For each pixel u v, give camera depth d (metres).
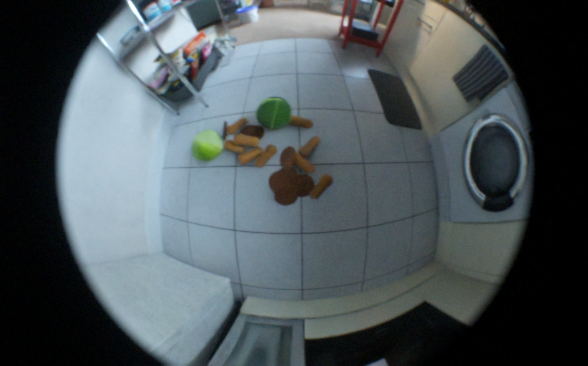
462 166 0.363
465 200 0.338
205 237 0.587
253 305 0.425
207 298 0.289
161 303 0.136
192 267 0.485
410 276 0.455
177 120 0.781
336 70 0.838
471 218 0.265
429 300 0.193
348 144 0.692
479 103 0.185
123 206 0.325
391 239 0.560
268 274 0.541
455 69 0.264
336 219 0.605
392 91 0.782
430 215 0.570
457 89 0.314
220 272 0.536
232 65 0.896
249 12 1.003
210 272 0.532
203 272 0.475
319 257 0.561
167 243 0.562
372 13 0.829
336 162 0.671
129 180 0.399
